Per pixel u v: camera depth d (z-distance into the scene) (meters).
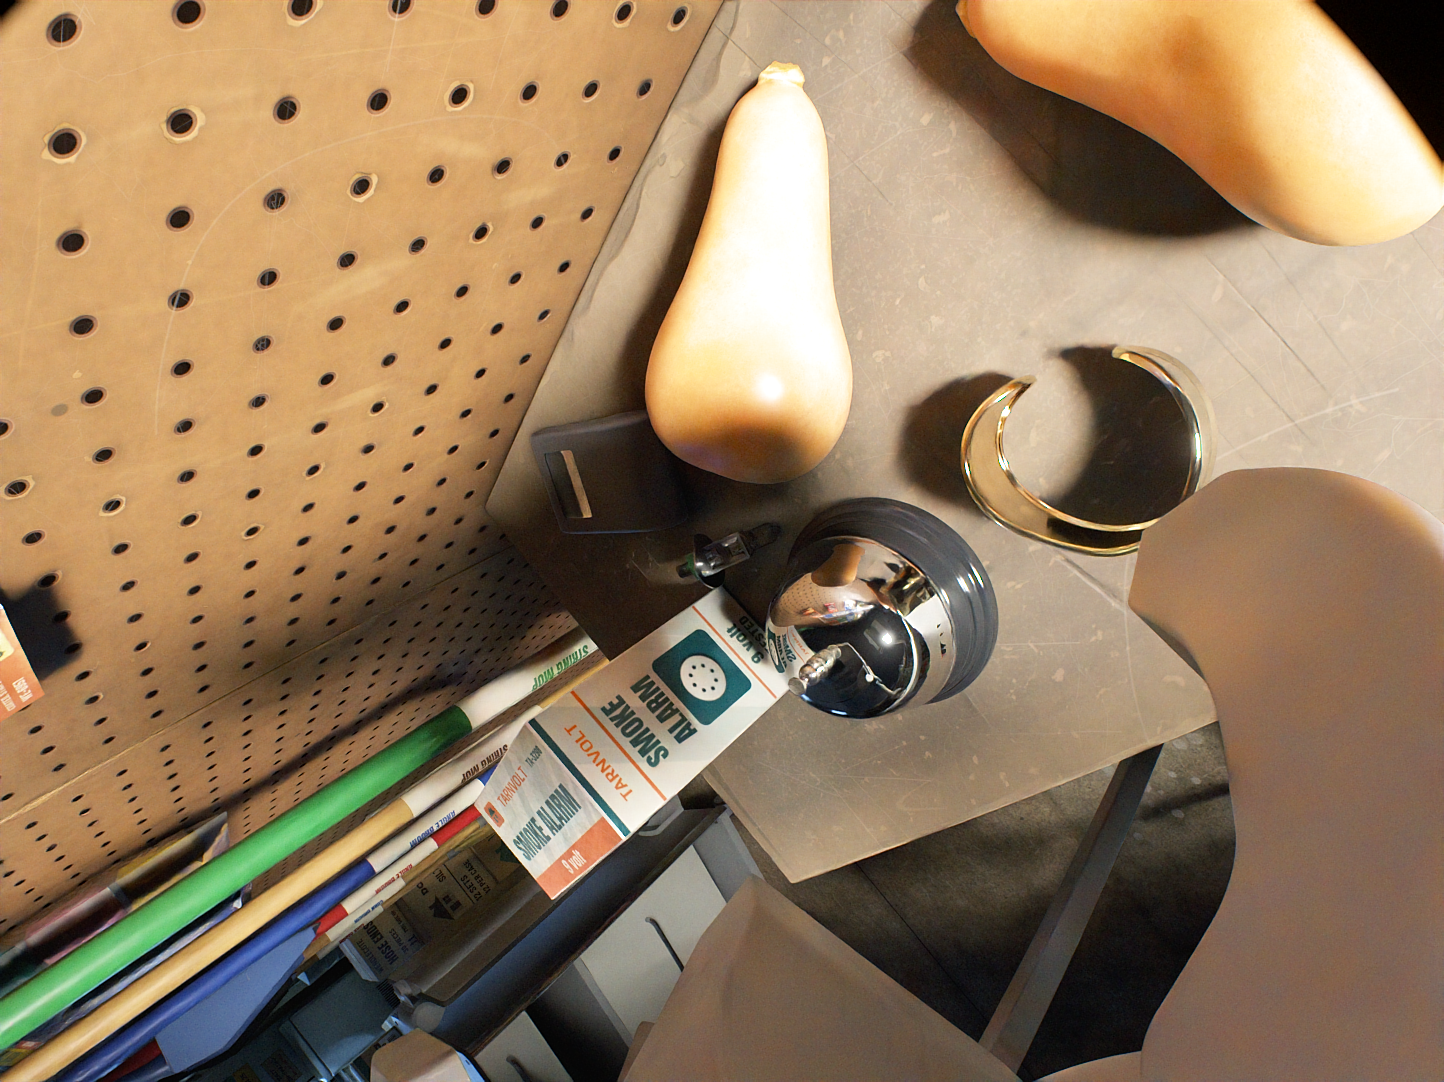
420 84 0.187
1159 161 0.180
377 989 5.860
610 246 0.304
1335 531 0.052
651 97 0.251
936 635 0.258
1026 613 0.265
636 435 0.315
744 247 0.219
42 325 0.167
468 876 2.262
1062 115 0.189
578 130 0.243
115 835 0.465
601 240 0.307
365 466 0.328
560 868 0.319
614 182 0.280
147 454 0.230
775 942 0.101
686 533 0.353
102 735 0.352
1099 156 0.188
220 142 0.163
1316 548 0.053
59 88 0.126
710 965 0.102
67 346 0.177
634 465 0.321
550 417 0.375
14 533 0.213
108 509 0.236
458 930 1.719
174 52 0.137
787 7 0.218
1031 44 0.159
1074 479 0.233
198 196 0.171
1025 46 0.161
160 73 0.139
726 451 0.236
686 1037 0.086
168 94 0.144
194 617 0.329
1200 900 1.252
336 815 0.505
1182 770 1.175
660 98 0.255
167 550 0.277
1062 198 0.199
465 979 1.459
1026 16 0.155
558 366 0.355
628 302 0.312
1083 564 0.244
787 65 0.217
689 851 1.779
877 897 1.797
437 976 1.522
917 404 0.255
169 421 0.225
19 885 0.416
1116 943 1.409
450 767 0.796
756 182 0.216
